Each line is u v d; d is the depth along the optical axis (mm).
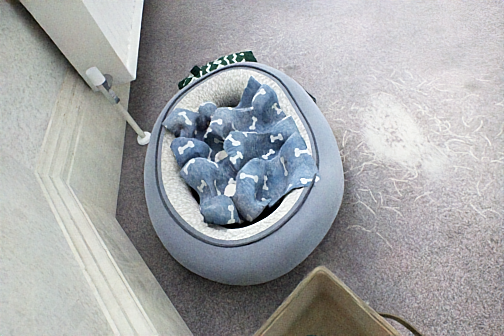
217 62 923
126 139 869
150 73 1019
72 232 473
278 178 598
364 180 637
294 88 689
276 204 617
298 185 526
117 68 717
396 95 740
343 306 483
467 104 682
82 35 643
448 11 864
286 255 480
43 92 623
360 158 668
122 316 389
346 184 641
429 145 648
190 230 522
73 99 698
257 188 560
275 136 621
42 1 577
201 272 517
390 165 643
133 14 860
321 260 568
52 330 267
